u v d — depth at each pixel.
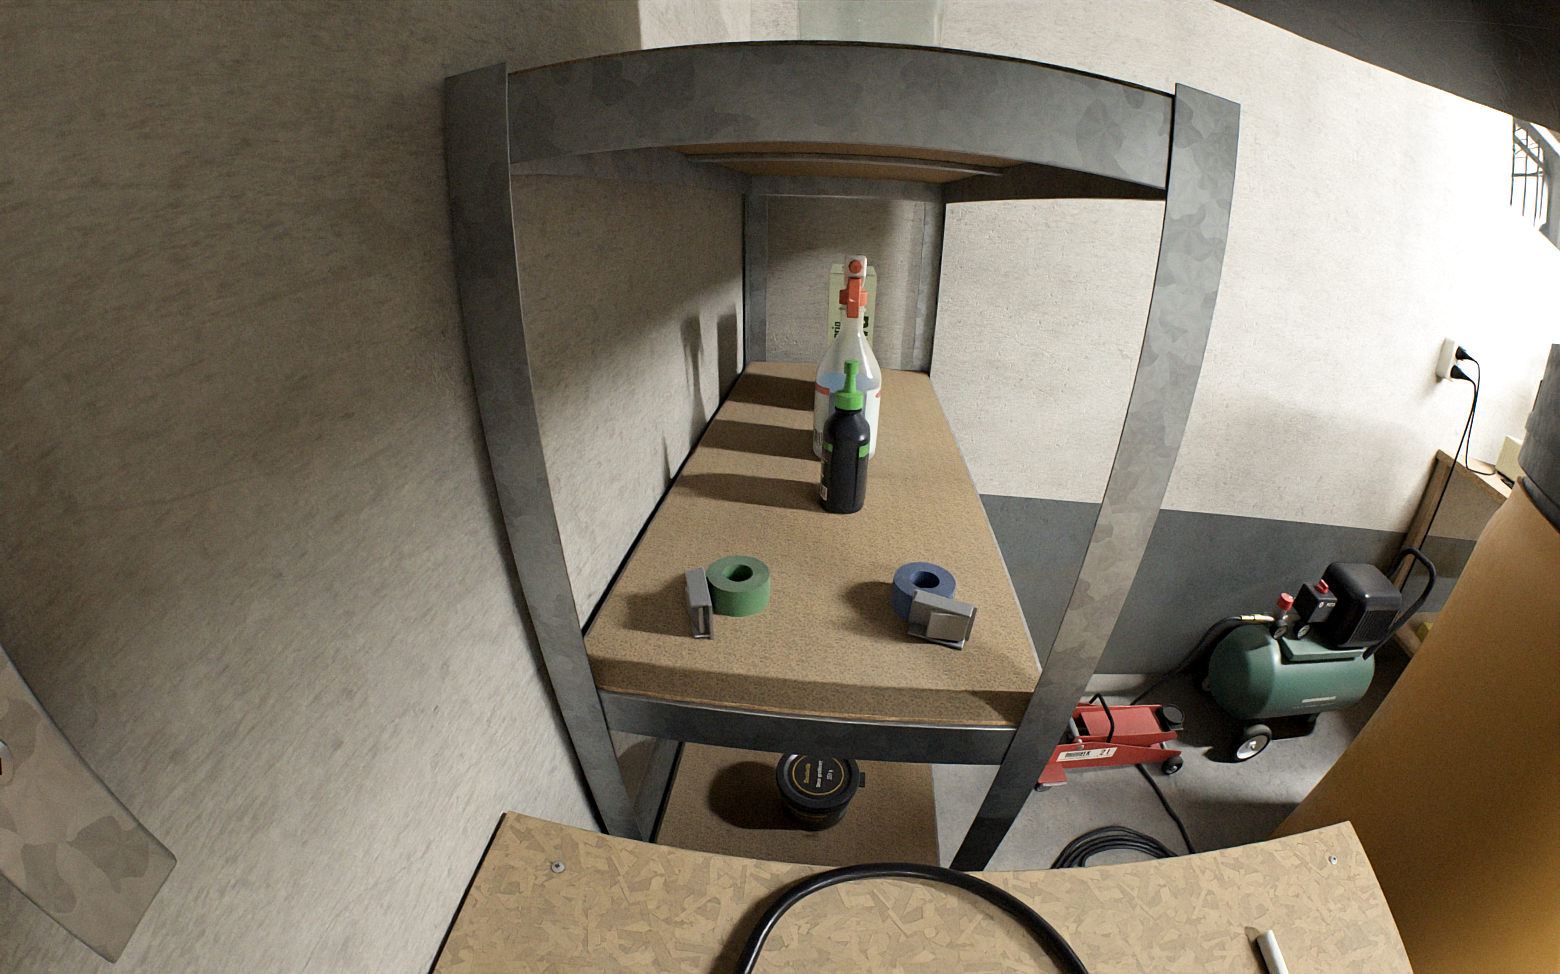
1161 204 0.869
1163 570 1.269
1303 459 1.063
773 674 0.392
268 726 0.146
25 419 0.057
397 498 0.223
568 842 0.295
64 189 0.052
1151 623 1.353
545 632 0.348
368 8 0.135
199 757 0.114
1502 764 0.279
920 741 0.361
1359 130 0.657
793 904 0.266
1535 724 0.242
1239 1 0.217
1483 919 0.212
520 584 0.340
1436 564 1.116
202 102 0.087
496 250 0.231
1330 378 0.953
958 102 0.183
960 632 0.410
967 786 1.172
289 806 0.150
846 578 0.492
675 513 0.585
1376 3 0.126
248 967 0.107
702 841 0.626
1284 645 1.044
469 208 0.221
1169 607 1.321
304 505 0.169
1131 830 1.010
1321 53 0.599
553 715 0.388
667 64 0.187
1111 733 1.093
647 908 0.264
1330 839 0.246
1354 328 0.881
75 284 0.066
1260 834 0.932
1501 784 0.270
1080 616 0.294
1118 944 0.228
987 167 0.522
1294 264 0.856
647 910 0.263
